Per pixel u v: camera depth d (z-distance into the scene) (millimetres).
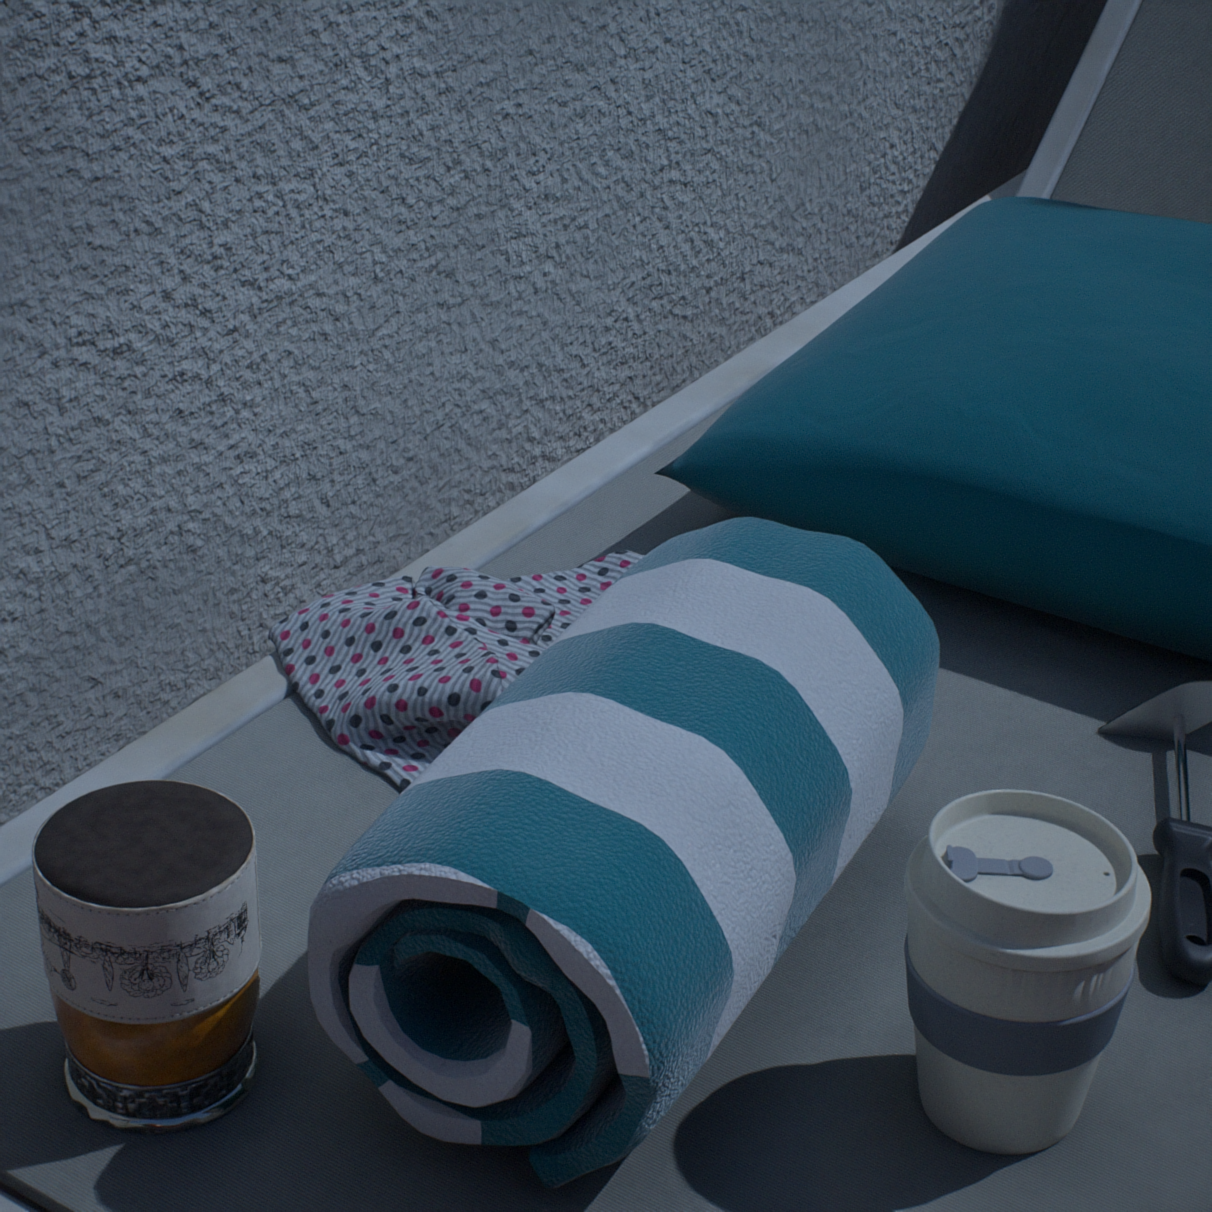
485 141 1443
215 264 1280
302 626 1288
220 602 1367
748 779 979
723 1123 1003
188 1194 962
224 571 1362
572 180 1530
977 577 1317
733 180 1693
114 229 1211
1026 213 1553
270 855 1149
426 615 1256
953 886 938
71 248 1191
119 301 1229
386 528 1477
